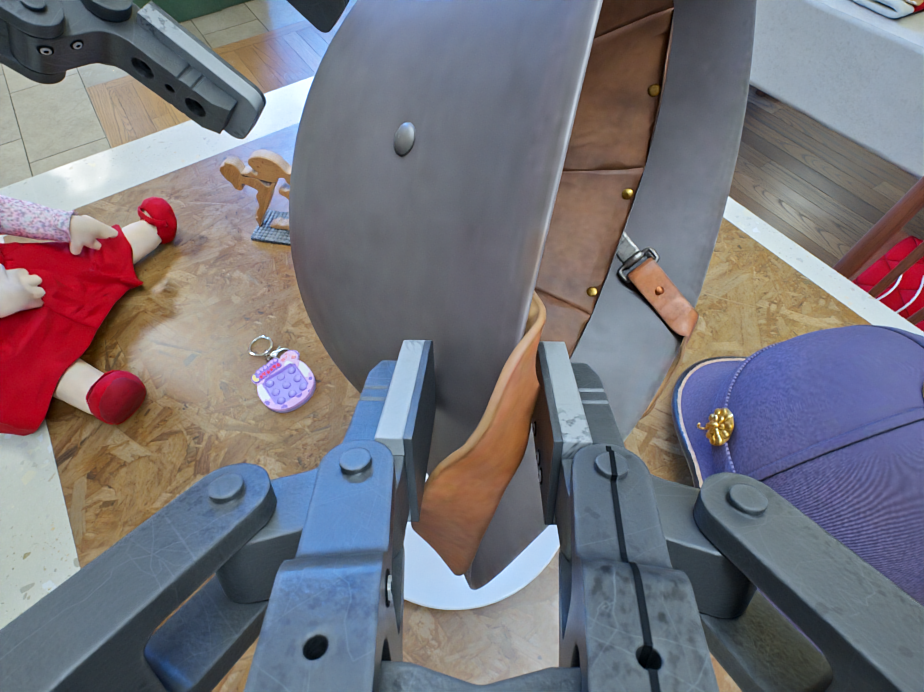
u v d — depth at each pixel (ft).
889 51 3.055
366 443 0.262
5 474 1.675
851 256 2.424
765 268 2.125
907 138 3.196
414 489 0.291
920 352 1.049
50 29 0.393
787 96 3.684
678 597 0.168
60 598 0.187
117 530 1.570
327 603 0.168
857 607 0.181
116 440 1.734
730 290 2.063
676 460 1.672
